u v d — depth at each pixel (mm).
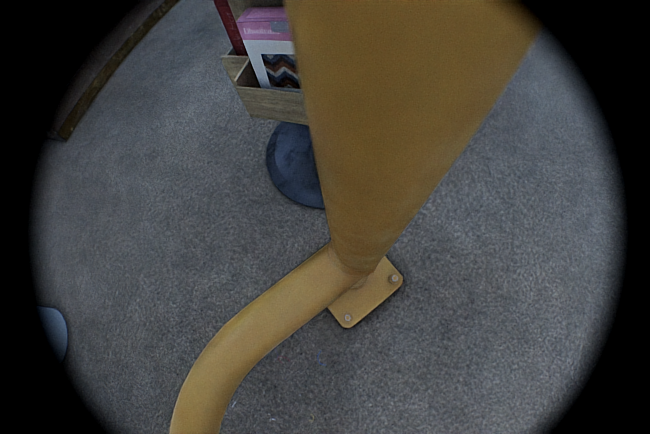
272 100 457
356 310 689
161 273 802
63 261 856
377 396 642
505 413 588
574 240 715
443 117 66
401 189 110
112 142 1024
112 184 944
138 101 1093
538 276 696
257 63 398
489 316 678
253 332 342
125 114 1075
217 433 333
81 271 833
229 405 661
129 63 1231
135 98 1105
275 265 779
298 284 359
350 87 64
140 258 826
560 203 759
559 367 605
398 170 94
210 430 319
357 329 702
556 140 836
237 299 756
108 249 850
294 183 828
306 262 384
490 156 834
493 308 683
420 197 127
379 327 699
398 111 65
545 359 619
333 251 364
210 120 990
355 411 634
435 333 680
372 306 689
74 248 868
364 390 650
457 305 697
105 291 799
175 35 1259
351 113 73
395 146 80
